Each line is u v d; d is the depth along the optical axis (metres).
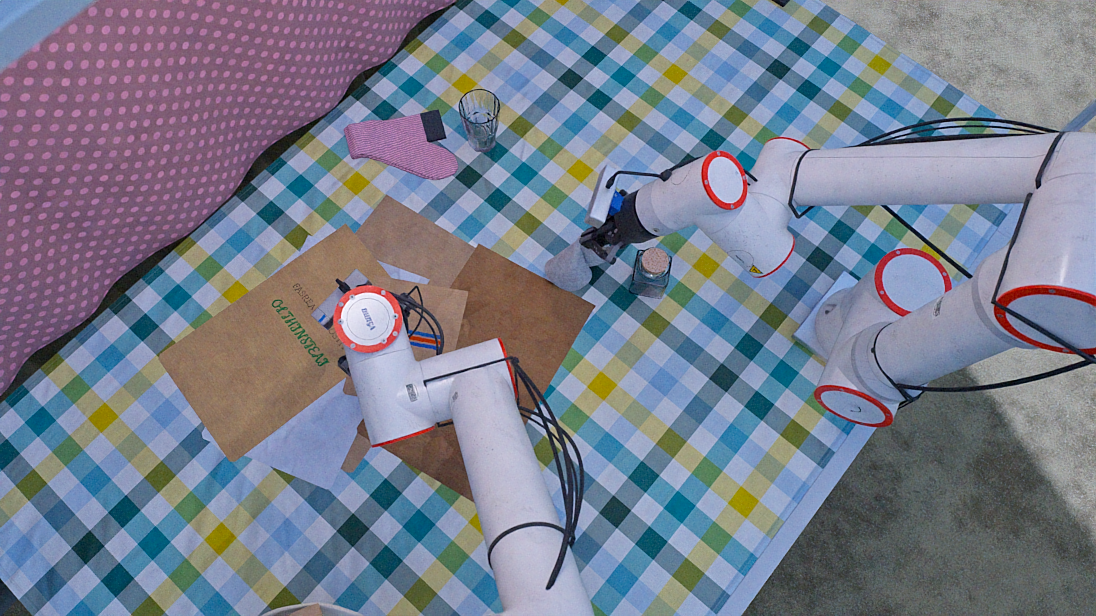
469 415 0.859
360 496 1.261
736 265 1.414
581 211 1.448
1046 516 2.048
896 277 1.160
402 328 0.942
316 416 1.304
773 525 1.254
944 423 2.133
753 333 1.369
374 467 1.278
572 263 1.305
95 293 1.349
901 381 1.039
